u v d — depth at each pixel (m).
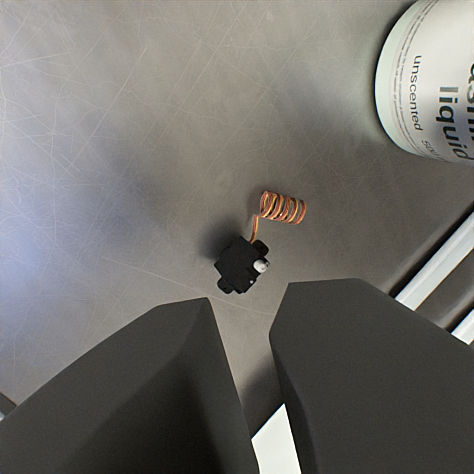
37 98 0.156
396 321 0.061
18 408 0.059
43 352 0.191
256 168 0.196
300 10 0.178
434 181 0.236
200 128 0.180
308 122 0.197
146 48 0.163
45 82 0.155
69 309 0.188
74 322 0.191
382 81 0.192
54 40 0.152
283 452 0.250
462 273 0.270
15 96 0.153
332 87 0.195
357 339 0.058
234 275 0.181
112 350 0.071
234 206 0.199
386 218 0.233
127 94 0.166
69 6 0.150
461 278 0.271
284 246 0.216
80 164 0.169
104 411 0.053
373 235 0.234
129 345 0.072
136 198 0.181
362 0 0.186
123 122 0.169
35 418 0.055
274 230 0.211
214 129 0.183
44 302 0.183
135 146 0.174
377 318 0.063
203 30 0.168
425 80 0.167
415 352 0.052
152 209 0.185
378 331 0.059
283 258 0.218
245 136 0.189
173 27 0.163
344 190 0.217
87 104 0.162
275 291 0.224
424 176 0.232
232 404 0.096
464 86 0.151
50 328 0.188
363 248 0.235
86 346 0.197
